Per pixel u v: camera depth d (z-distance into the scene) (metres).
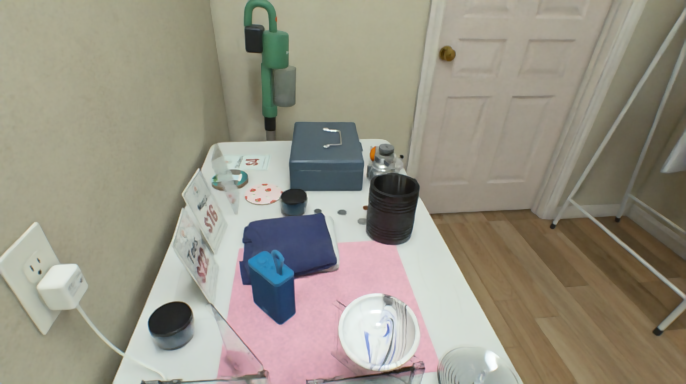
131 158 0.662
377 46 1.515
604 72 1.692
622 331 1.507
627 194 2.048
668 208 1.980
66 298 0.411
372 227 0.798
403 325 0.458
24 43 0.409
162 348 0.571
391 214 0.752
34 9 0.427
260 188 0.975
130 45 0.677
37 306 0.405
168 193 0.844
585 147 1.924
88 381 0.503
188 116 1.028
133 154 0.671
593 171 2.021
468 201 2.141
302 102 1.608
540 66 1.738
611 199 2.154
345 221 0.869
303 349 0.577
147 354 0.565
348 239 0.813
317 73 1.546
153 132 0.770
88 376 0.503
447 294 0.685
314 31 1.454
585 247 1.956
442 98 1.766
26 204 0.402
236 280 0.697
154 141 0.773
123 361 0.554
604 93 1.744
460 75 1.721
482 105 1.816
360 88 1.604
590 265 1.838
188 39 1.060
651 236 2.054
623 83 1.744
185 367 0.549
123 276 0.614
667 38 1.548
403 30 1.492
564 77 1.782
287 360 0.561
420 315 0.640
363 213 0.899
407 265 0.748
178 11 0.976
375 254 0.770
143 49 0.736
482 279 1.734
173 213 0.872
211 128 1.304
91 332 0.515
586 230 2.084
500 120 1.870
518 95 1.805
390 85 1.613
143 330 0.601
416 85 1.627
